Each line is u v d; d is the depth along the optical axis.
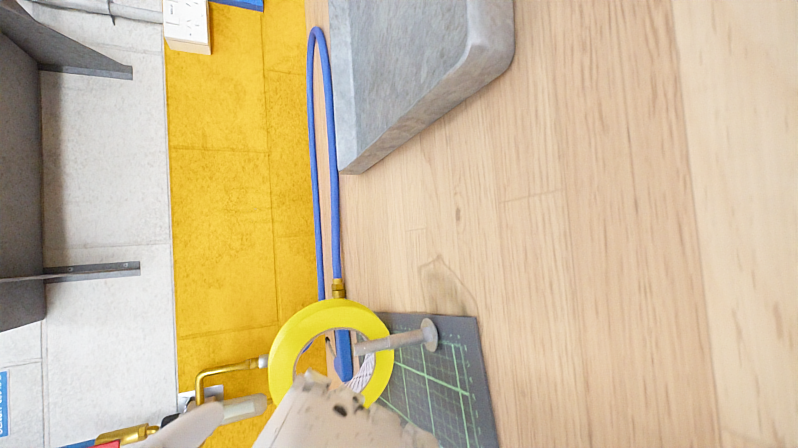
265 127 0.724
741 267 0.085
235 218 0.687
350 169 0.366
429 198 0.243
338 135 0.399
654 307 0.105
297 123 0.752
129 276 0.607
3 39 0.501
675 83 0.097
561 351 0.139
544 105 0.141
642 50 0.104
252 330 0.685
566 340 0.137
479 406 0.192
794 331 0.077
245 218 0.695
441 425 0.237
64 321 0.569
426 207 0.248
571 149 0.130
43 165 0.572
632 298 0.111
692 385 0.097
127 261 0.610
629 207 0.111
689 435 0.098
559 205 0.137
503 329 0.173
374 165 0.356
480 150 0.184
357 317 0.299
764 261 0.081
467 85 0.170
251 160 0.708
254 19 0.730
